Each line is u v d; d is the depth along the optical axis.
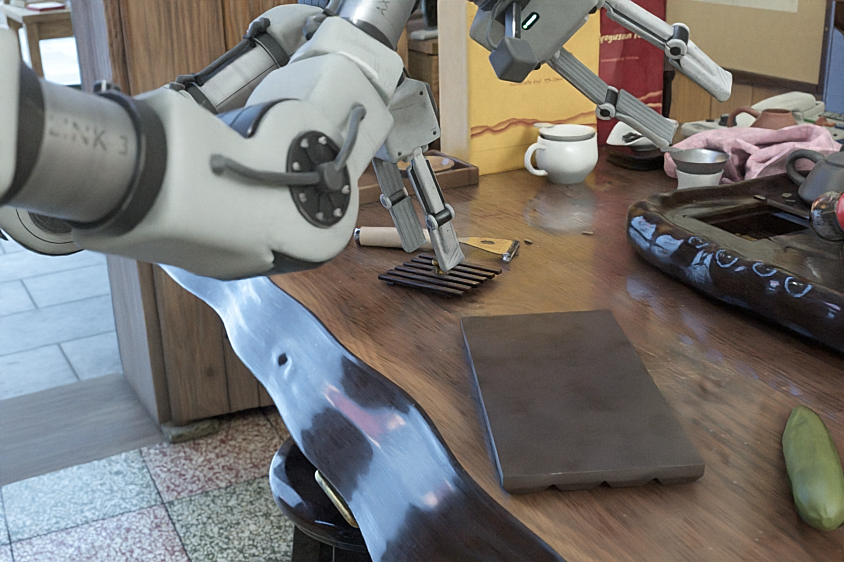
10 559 1.907
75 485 2.146
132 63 2.031
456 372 0.886
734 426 0.784
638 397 0.793
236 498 2.085
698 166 1.295
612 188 1.401
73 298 3.152
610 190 1.392
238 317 1.149
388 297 1.052
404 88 0.947
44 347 2.813
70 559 1.904
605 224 1.255
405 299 1.046
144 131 0.470
